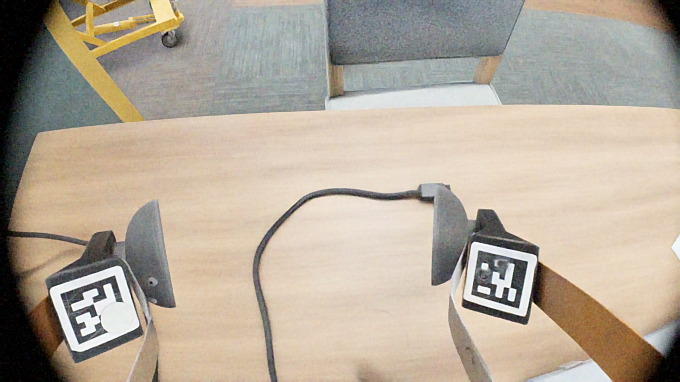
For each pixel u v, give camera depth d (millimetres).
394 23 599
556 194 355
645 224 341
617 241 330
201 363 263
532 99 1422
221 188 343
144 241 91
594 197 355
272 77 1417
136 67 1432
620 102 1456
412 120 396
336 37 611
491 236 88
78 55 560
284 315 286
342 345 276
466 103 751
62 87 421
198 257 307
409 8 578
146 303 68
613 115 419
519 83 1466
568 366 258
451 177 360
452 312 69
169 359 262
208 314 282
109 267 74
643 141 401
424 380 264
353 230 326
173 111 1310
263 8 1659
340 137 380
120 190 336
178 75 1410
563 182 363
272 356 265
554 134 396
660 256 322
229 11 1643
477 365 52
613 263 318
